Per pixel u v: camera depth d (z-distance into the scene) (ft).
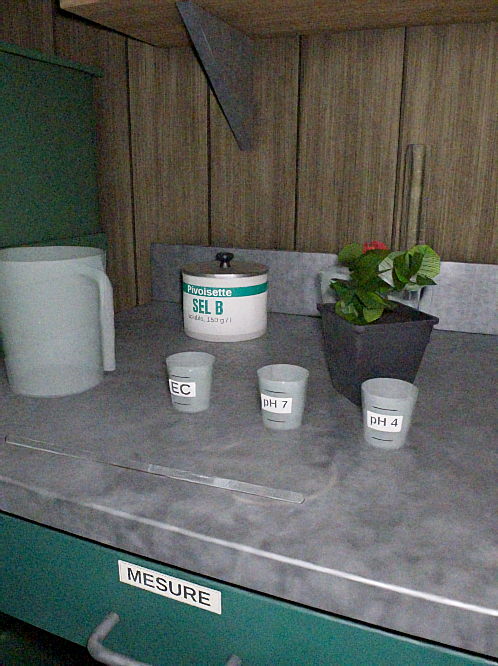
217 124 2.758
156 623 1.245
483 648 0.880
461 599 0.886
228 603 1.141
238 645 1.163
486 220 2.394
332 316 1.647
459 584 0.920
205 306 2.276
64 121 2.583
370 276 1.514
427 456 1.361
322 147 2.588
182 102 2.799
